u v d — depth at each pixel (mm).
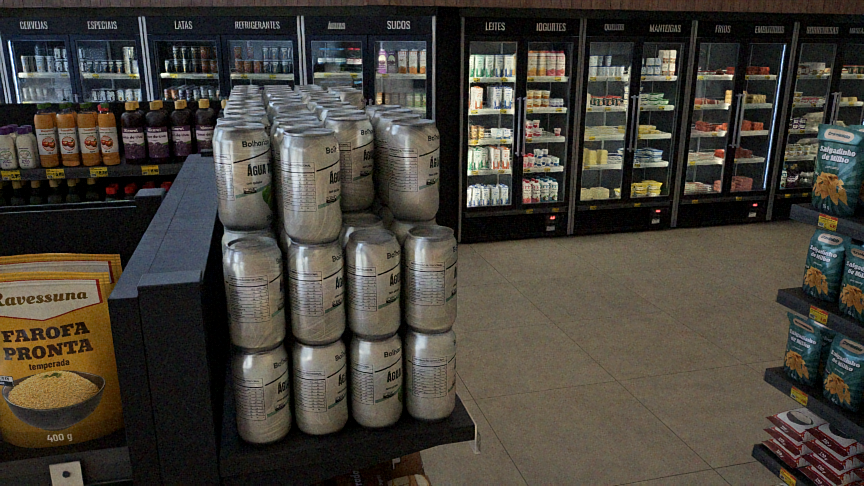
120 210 1103
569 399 3641
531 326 4588
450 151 6124
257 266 727
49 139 2724
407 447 826
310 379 784
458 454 3147
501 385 3788
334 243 759
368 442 810
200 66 6284
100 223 1101
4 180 2699
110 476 799
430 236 790
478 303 4994
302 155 710
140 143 2819
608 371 3957
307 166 713
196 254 835
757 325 4620
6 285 740
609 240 6630
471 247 6388
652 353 4191
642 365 4033
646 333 4483
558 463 3082
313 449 794
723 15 7358
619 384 3805
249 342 749
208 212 1044
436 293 790
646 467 3056
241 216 782
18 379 767
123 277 751
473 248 6349
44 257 808
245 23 5899
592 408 3552
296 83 5968
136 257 822
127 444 798
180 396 734
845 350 1972
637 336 4436
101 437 812
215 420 791
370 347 794
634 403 3603
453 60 5920
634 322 4661
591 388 3759
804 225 7219
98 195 2857
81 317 778
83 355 785
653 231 6960
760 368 4002
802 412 2248
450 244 786
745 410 3538
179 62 6242
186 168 1415
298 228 734
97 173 2780
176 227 958
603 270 5741
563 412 3512
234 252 729
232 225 788
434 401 830
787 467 2193
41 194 2789
